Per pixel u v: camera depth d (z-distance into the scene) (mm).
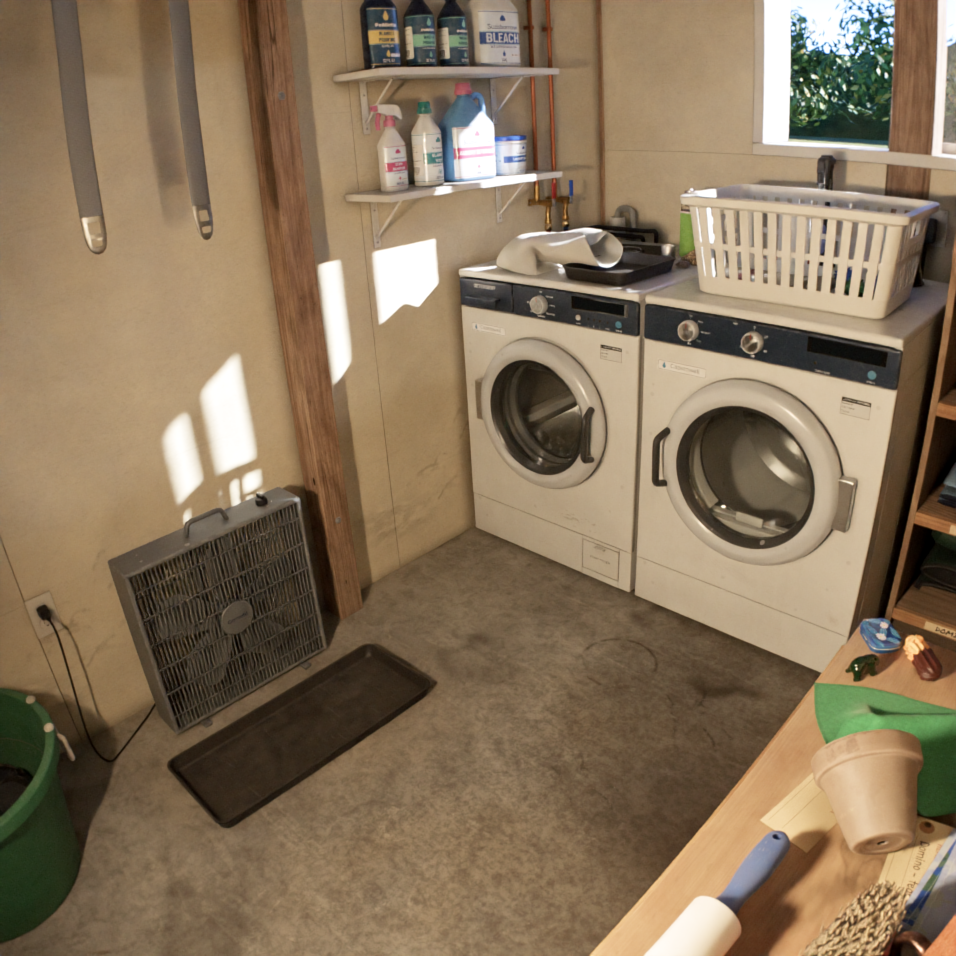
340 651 2305
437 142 2120
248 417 2105
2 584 1711
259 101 1799
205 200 1462
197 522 1977
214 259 1901
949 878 625
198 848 1653
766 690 2021
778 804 753
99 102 1574
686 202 1897
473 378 2615
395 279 2346
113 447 1841
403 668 2171
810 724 854
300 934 1449
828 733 834
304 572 2196
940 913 592
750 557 2013
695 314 1930
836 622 1943
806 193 2033
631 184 2846
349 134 2079
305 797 1792
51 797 1458
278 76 1779
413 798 1778
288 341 2083
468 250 2533
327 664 2252
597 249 2383
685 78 2527
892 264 1638
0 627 1730
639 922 648
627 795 1742
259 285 2016
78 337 1703
